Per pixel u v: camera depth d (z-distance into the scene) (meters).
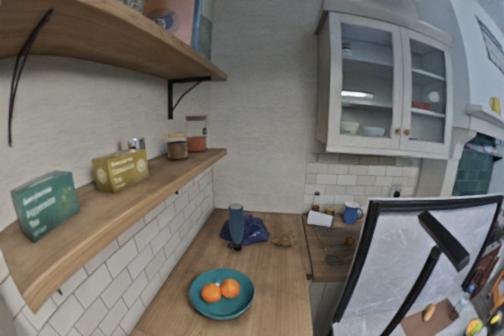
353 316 0.640
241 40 1.153
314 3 1.035
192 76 0.703
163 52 0.397
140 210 0.309
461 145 0.817
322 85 1.034
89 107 0.372
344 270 0.802
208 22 0.694
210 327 0.524
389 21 0.732
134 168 0.399
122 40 0.282
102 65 0.387
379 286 0.586
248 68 1.195
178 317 0.545
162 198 0.384
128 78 0.504
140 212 0.309
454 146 0.843
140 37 0.289
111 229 0.234
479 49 0.527
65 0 0.087
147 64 0.475
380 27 0.756
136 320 0.480
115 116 0.474
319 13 0.859
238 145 1.324
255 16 1.101
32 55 0.150
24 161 0.190
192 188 1.045
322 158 1.276
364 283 0.589
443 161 0.940
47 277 0.102
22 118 0.173
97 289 0.354
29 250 0.113
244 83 1.222
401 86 0.818
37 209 0.152
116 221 0.247
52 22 0.110
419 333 0.431
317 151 1.277
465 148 0.967
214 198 1.439
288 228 1.193
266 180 1.362
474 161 1.108
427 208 0.467
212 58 1.200
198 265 0.838
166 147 0.780
